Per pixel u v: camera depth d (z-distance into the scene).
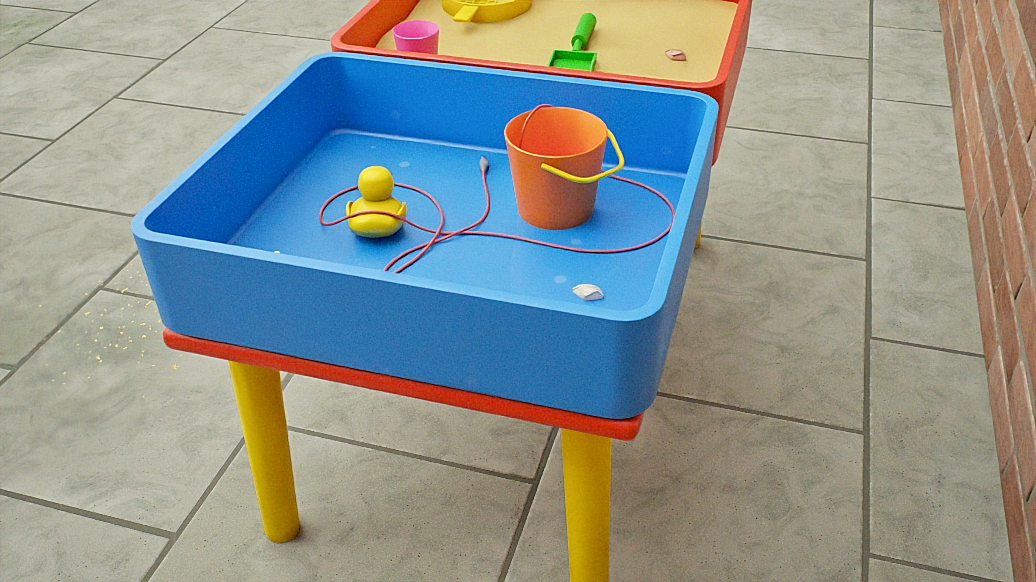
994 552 1.261
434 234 1.151
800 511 1.320
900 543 1.276
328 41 2.633
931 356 1.565
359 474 1.391
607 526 1.105
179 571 1.265
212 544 1.298
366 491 1.366
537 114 1.169
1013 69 1.689
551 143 1.193
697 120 1.190
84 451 1.440
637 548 1.277
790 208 1.923
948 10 2.538
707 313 1.665
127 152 2.162
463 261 1.106
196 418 1.491
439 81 1.270
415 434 1.453
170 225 1.029
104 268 1.810
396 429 1.462
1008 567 1.243
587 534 1.092
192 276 0.967
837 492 1.345
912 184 1.982
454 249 1.126
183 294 0.989
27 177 2.085
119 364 1.594
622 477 1.375
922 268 1.755
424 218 1.179
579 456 1.020
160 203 1.007
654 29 1.482
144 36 2.691
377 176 1.123
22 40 2.685
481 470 1.395
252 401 1.130
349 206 1.144
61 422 1.489
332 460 1.414
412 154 1.306
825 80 2.375
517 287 1.065
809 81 2.372
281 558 1.277
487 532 1.304
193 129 2.243
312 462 1.411
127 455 1.432
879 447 1.411
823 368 1.548
